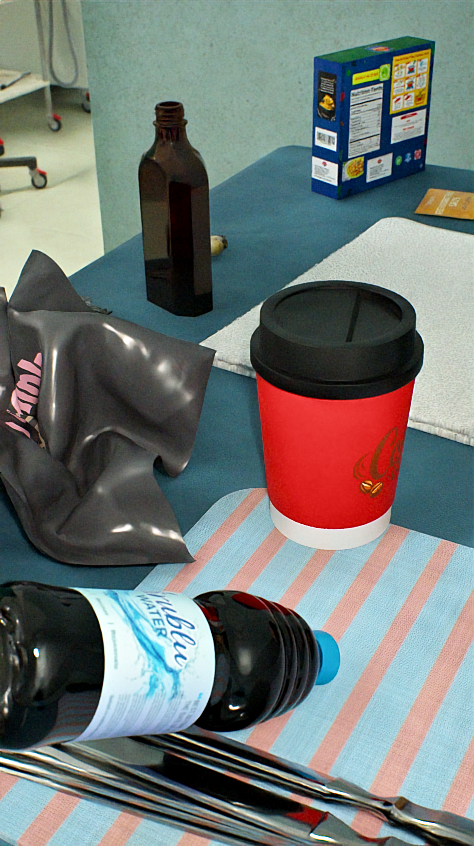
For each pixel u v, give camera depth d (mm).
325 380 478
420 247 868
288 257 879
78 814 404
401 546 540
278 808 380
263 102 1349
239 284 834
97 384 596
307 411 488
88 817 403
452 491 588
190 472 609
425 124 1034
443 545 541
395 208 973
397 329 484
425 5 1210
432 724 439
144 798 399
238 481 600
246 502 576
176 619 383
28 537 511
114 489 533
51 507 549
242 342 723
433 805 404
